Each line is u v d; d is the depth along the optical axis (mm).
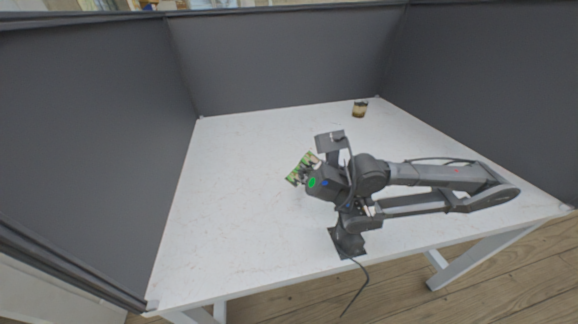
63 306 774
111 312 995
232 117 1209
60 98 325
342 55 1146
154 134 628
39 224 266
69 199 313
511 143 723
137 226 471
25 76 277
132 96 537
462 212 423
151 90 655
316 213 626
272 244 549
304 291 1157
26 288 667
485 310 1055
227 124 1137
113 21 504
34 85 287
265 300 1128
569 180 603
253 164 835
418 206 434
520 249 1302
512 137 717
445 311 1058
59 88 326
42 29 312
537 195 649
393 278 1193
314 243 547
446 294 1118
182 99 974
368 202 480
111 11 470
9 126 249
